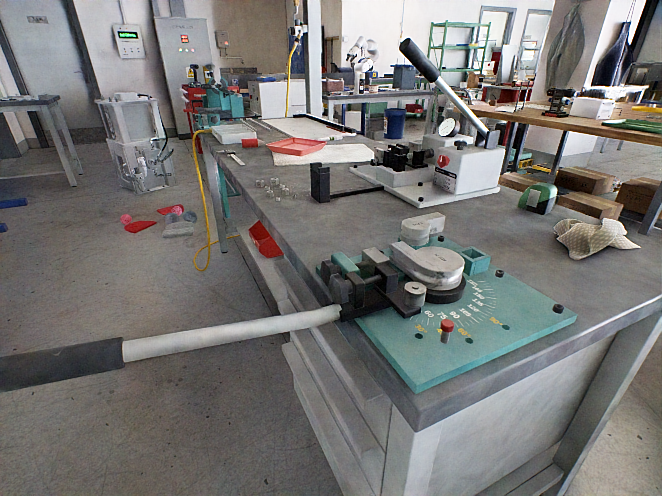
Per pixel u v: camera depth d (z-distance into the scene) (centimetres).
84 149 519.9
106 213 303.3
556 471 95.6
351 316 47.0
